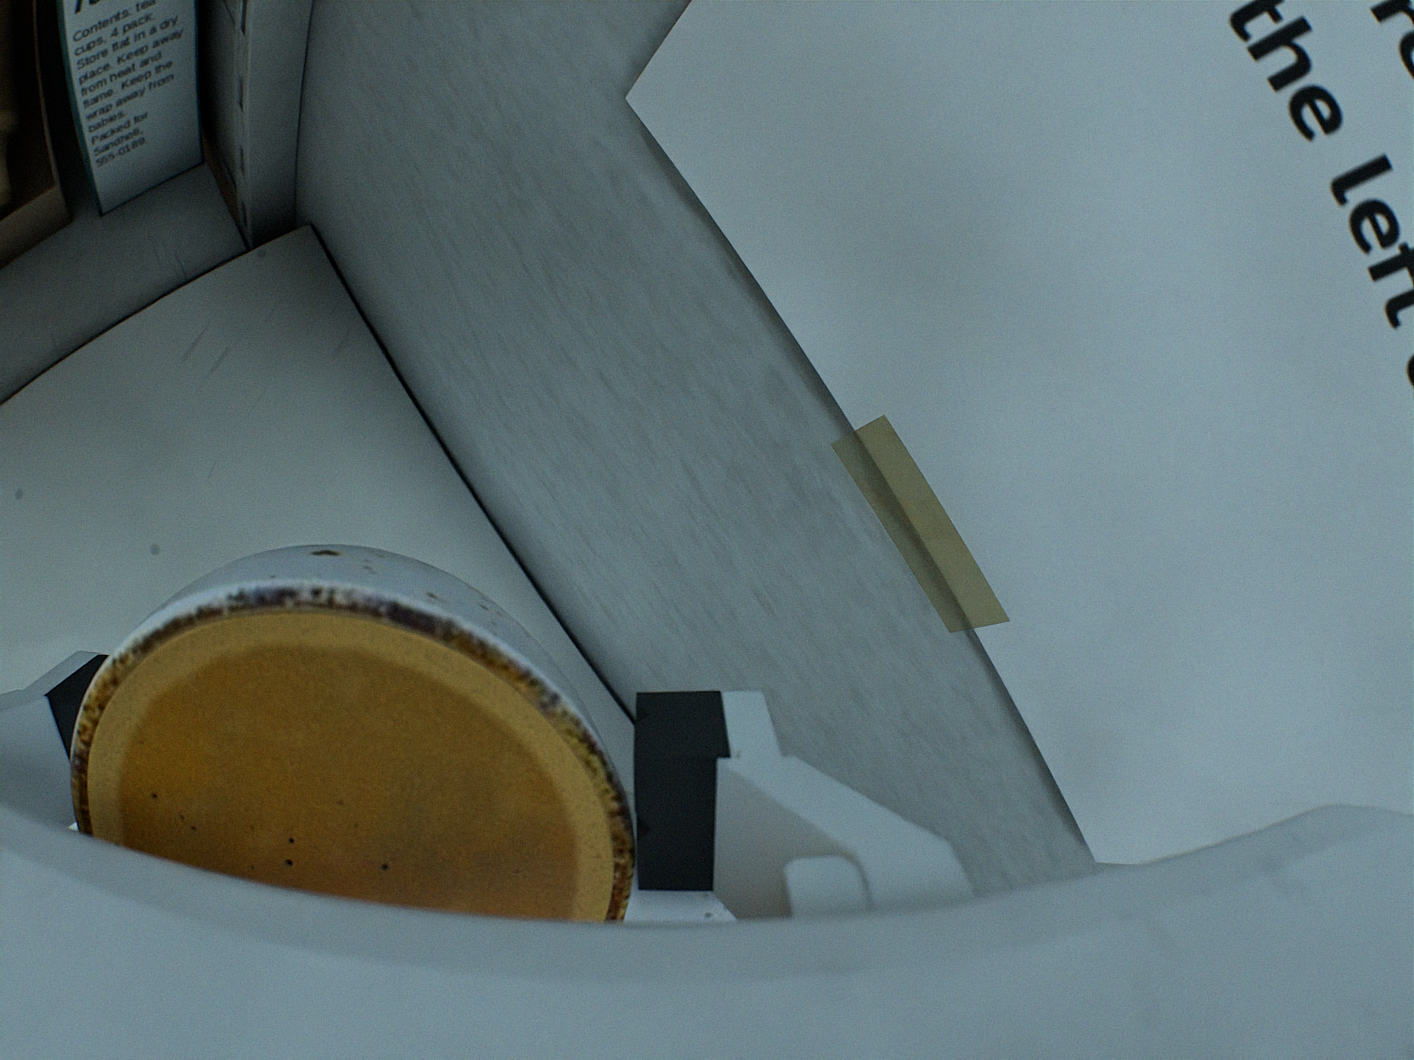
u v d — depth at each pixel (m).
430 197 0.239
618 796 0.074
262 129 0.279
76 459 0.262
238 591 0.058
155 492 0.281
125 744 0.057
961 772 0.196
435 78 0.198
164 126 0.297
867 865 0.053
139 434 0.281
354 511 0.327
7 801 0.057
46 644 0.237
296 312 0.332
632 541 0.264
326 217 0.329
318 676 0.063
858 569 0.184
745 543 0.213
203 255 0.347
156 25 0.228
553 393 0.248
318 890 0.066
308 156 0.308
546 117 0.173
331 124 0.270
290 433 0.319
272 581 0.060
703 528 0.225
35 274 0.288
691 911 0.083
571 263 0.201
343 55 0.232
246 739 0.062
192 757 0.060
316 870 0.066
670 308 0.182
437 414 0.344
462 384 0.302
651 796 0.071
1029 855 0.193
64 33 0.180
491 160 0.201
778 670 0.239
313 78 0.261
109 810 0.057
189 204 0.346
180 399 0.295
